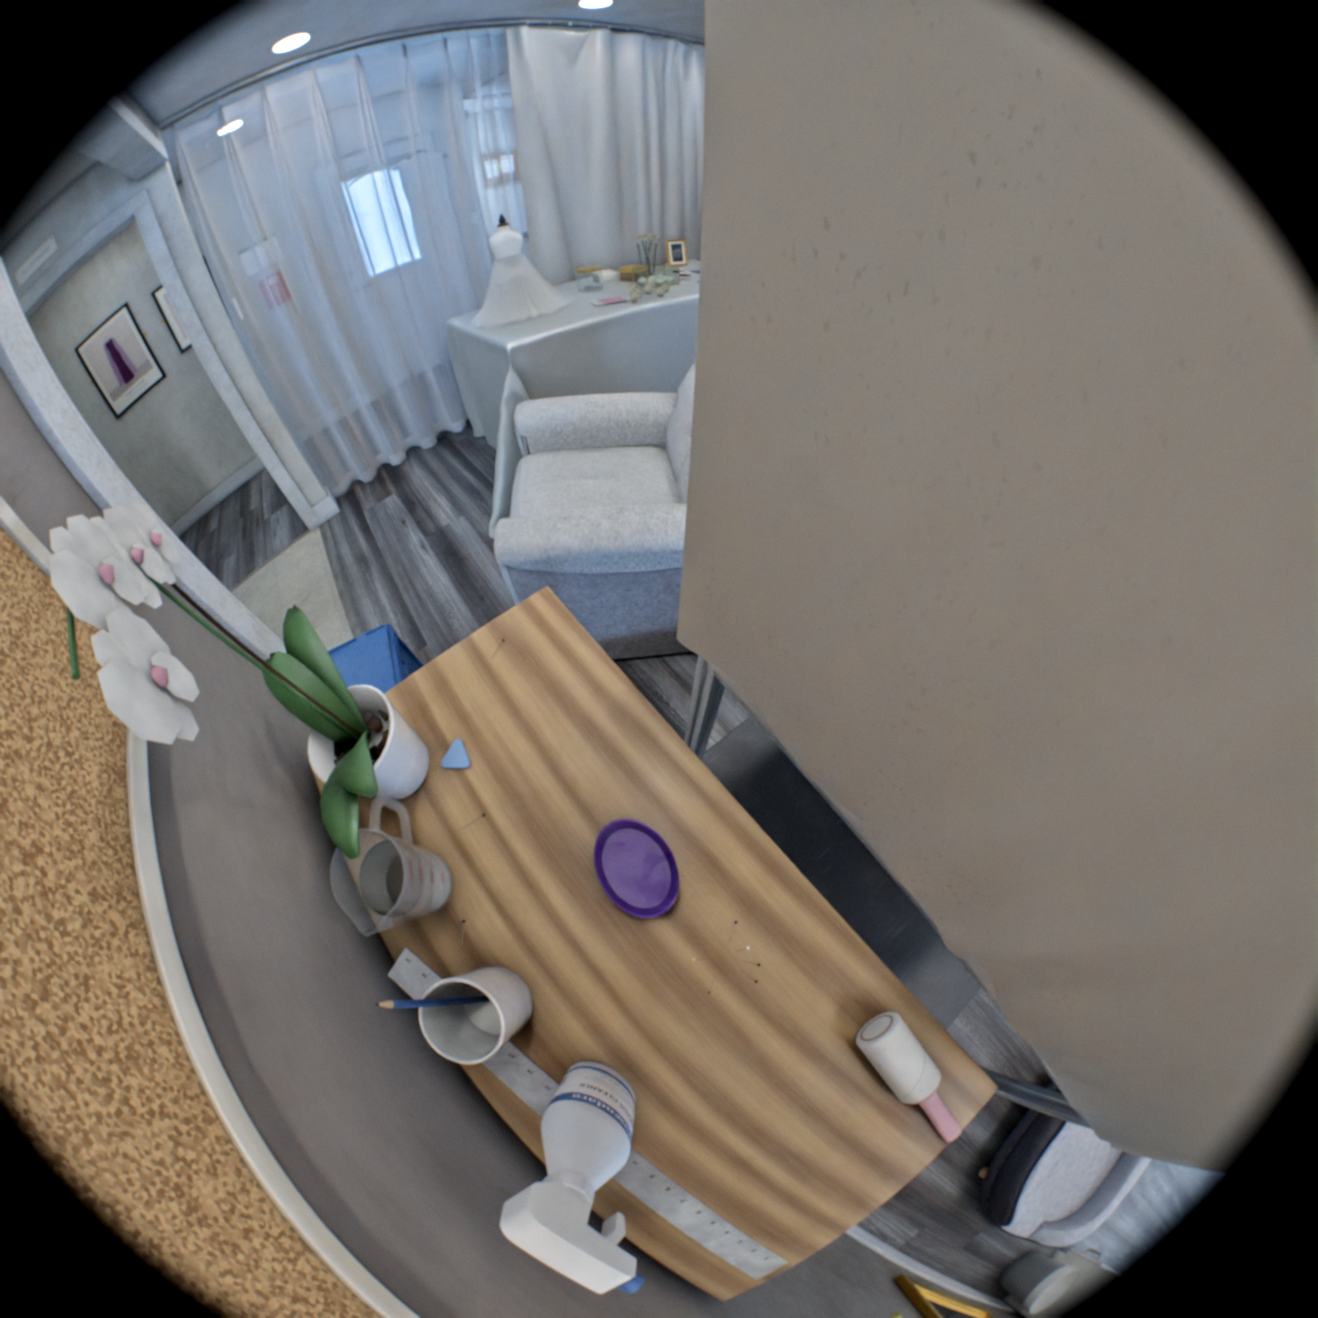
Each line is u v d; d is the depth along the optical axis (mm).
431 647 1631
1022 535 147
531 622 593
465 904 417
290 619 411
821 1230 196
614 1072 322
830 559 277
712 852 441
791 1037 338
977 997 918
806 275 160
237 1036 149
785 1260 175
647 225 1914
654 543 1074
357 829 295
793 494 273
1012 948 255
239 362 1190
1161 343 51
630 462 1434
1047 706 178
